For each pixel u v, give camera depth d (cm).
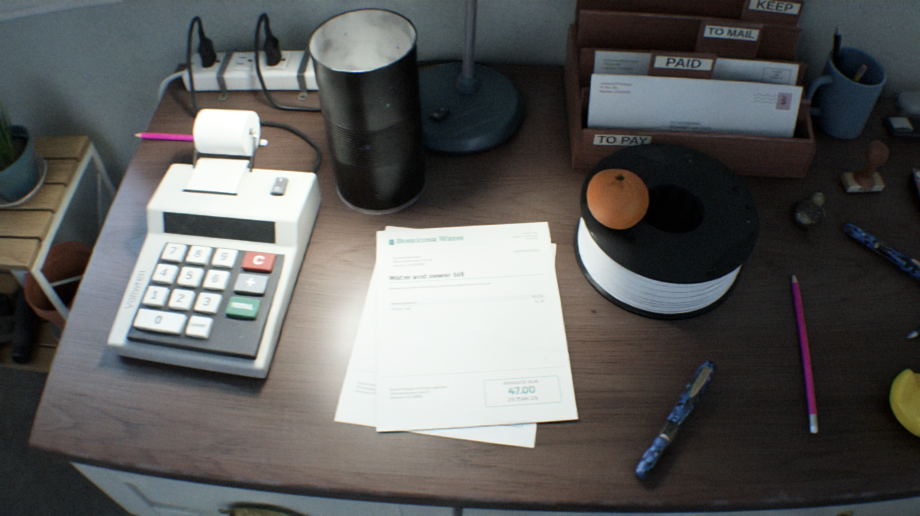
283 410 67.6
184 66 97.8
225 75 91.9
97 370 69.6
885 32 88.2
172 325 68.5
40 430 65.3
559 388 68.7
